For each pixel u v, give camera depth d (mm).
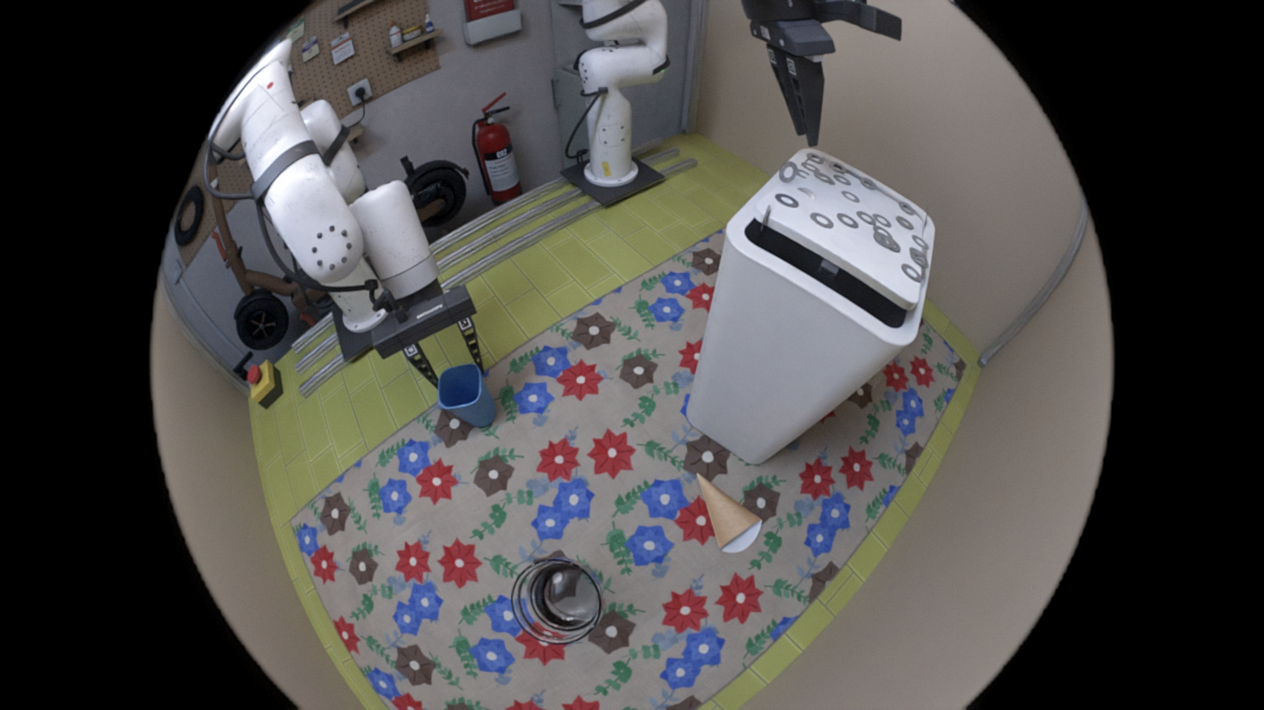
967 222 533
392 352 381
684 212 818
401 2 705
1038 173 303
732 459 549
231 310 995
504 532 492
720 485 530
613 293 699
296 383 599
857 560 465
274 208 231
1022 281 468
